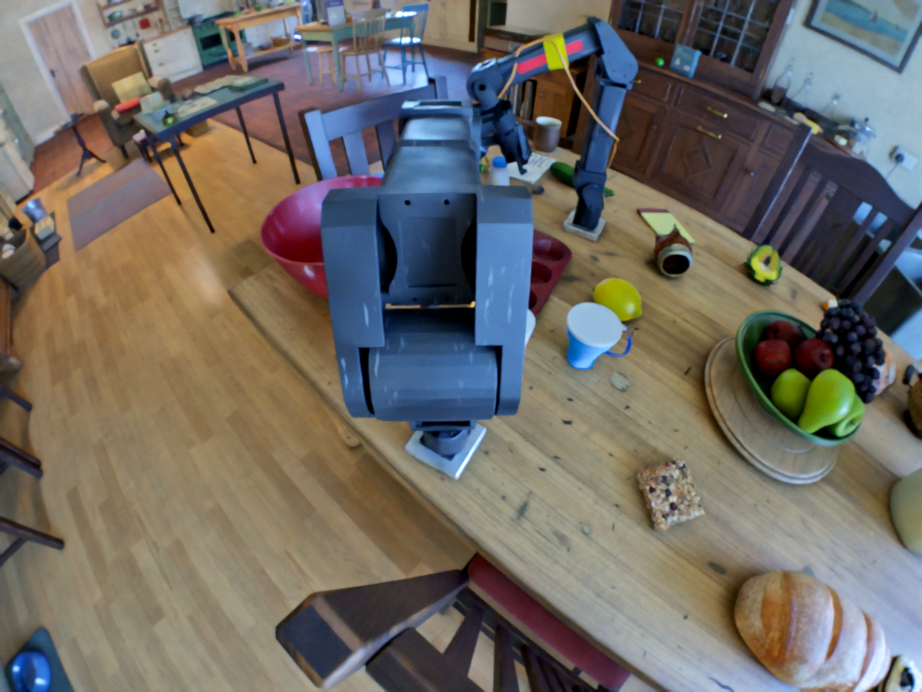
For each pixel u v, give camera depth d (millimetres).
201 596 987
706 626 403
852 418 431
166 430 1319
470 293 185
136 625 891
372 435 555
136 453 1248
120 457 1230
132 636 867
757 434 543
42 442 1215
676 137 2018
